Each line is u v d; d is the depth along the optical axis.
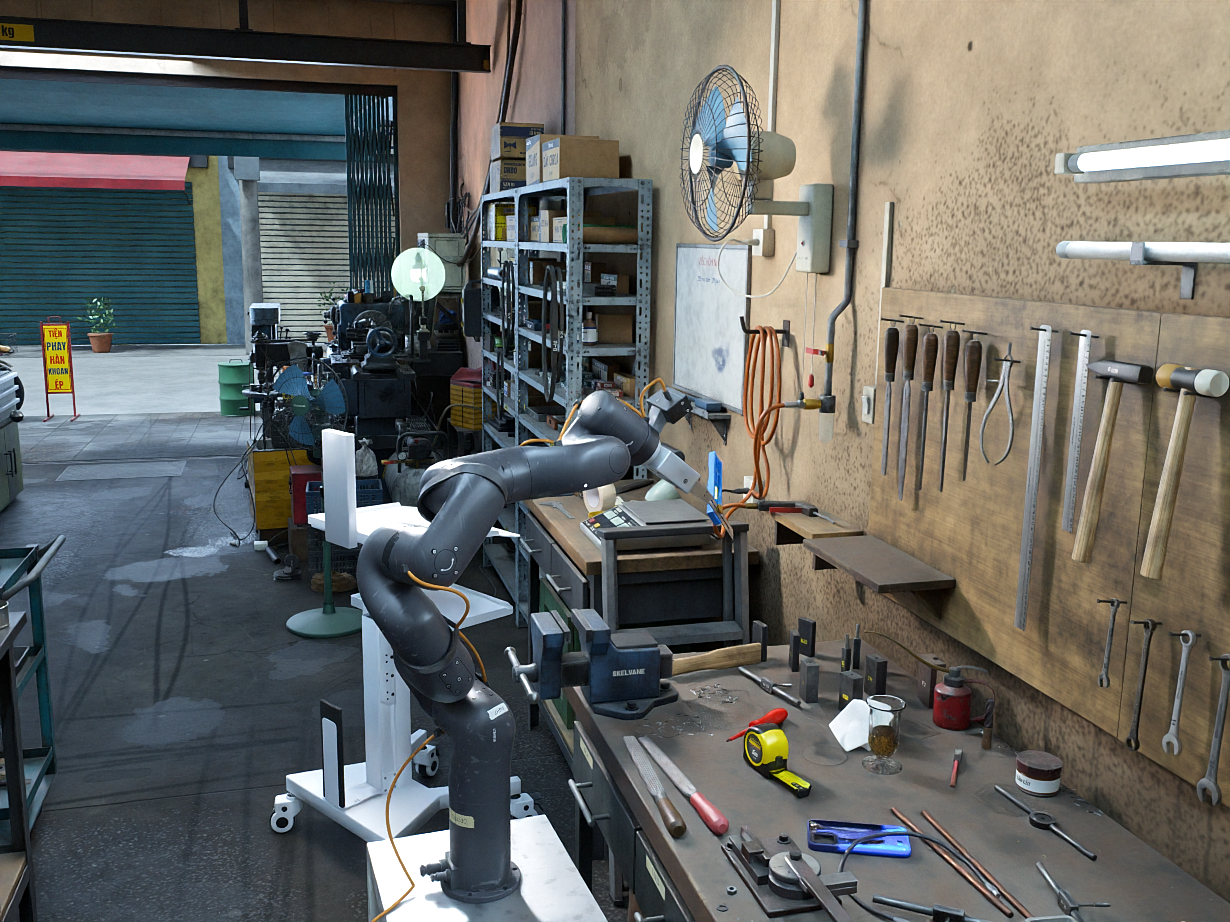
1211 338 1.551
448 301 9.170
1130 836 1.746
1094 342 1.780
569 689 2.329
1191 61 1.612
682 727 2.112
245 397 11.018
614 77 4.501
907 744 2.055
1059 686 1.895
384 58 7.008
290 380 4.848
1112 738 1.823
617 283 4.250
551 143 4.308
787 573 3.043
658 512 3.235
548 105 5.683
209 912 2.974
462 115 8.591
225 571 5.974
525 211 4.860
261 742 3.972
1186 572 1.611
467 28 8.191
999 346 2.023
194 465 8.684
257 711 4.230
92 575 5.870
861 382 2.600
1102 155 1.694
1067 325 1.841
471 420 6.207
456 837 1.726
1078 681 1.847
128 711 4.213
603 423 1.817
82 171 16.354
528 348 5.088
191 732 4.044
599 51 4.706
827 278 2.748
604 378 4.462
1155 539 1.580
